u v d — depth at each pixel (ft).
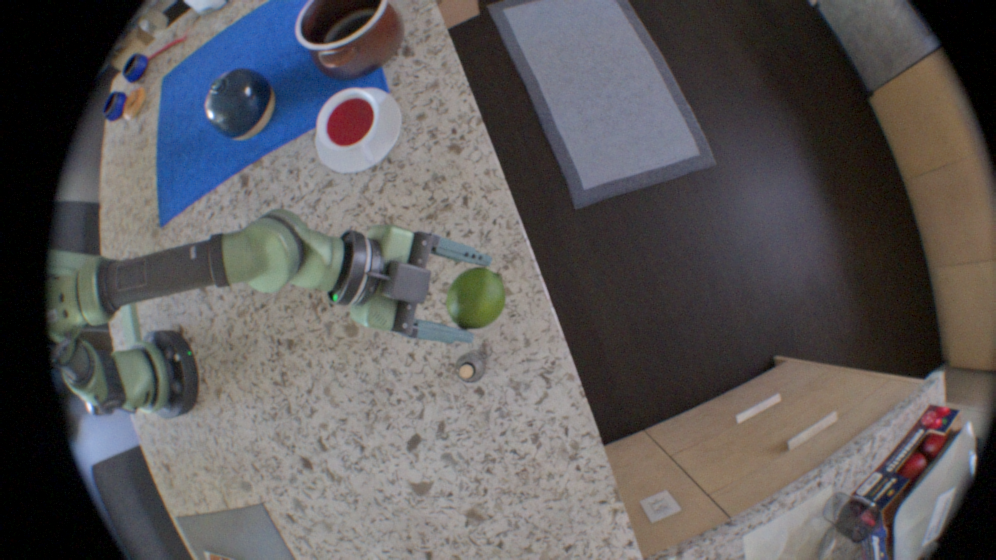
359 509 2.046
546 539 2.040
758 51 5.215
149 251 2.103
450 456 2.059
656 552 2.287
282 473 2.052
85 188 5.176
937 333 5.042
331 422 2.065
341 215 2.106
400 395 2.071
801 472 2.352
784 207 5.118
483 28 5.217
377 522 2.043
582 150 5.128
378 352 2.079
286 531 2.036
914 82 3.764
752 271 5.085
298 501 2.045
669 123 5.144
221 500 2.040
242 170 2.119
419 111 2.126
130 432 4.987
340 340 2.081
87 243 2.342
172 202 2.101
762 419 3.504
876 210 5.122
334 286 1.196
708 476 2.984
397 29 1.953
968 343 4.091
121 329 2.082
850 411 2.709
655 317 5.065
